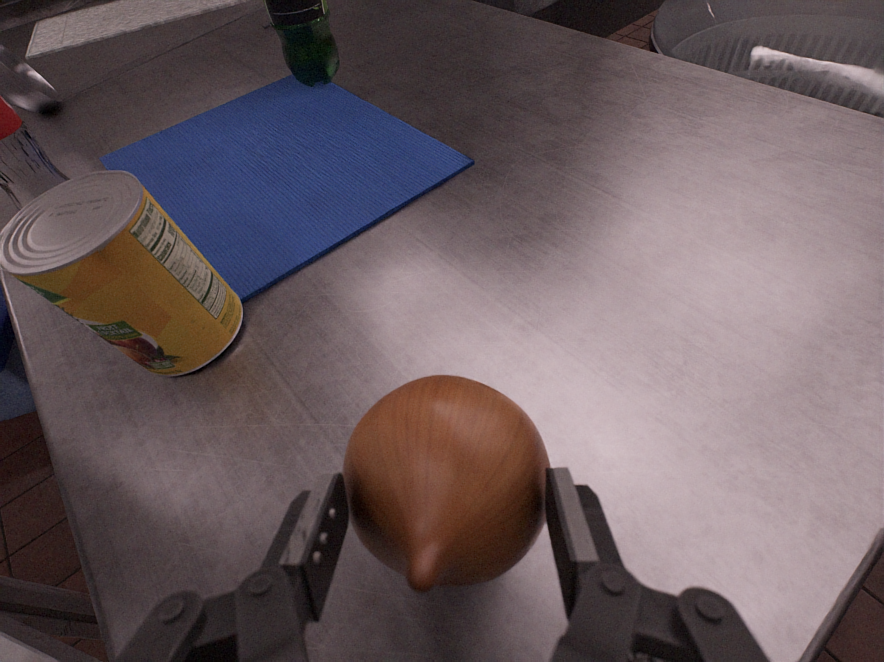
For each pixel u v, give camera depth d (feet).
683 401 0.823
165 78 1.945
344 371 0.937
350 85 1.727
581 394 0.851
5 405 4.432
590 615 0.318
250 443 0.859
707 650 0.292
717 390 0.829
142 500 0.813
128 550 0.762
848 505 0.694
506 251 1.101
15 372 4.293
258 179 1.376
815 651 0.597
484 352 0.930
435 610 0.666
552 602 0.657
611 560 0.377
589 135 1.364
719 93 1.432
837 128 1.262
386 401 0.525
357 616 0.671
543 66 1.662
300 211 1.258
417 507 0.446
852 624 2.941
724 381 0.838
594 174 1.248
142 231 0.764
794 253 1.006
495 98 1.556
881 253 0.981
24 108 1.764
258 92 1.739
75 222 0.758
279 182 1.355
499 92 1.578
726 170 1.201
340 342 0.984
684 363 0.869
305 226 1.216
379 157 1.382
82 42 2.300
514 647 0.629
